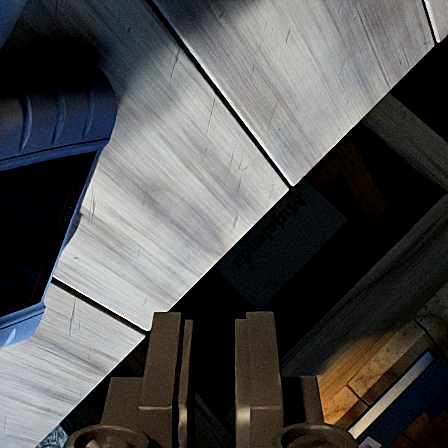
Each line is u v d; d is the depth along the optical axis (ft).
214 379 10.918
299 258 6.461
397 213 9.710
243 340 0.628
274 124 3.035
